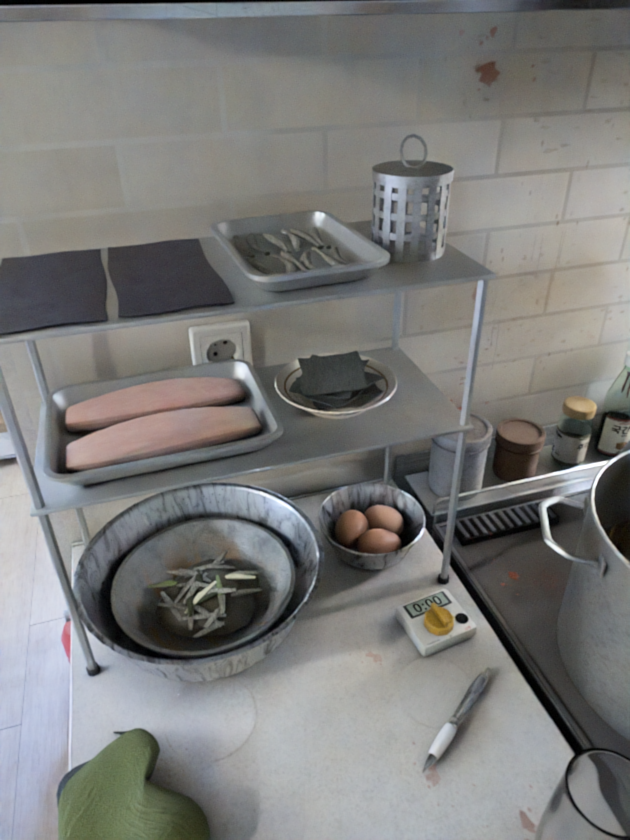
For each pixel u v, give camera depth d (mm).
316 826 559
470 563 825
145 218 670
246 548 785
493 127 733
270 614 709
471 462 871
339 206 727
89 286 556
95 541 720
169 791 554
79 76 588
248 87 635
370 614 753
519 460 915
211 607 697
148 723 641
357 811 569
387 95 679
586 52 720
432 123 709
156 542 768
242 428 636
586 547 596
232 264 603
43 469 574
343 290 544
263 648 633
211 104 633
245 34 611
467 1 342
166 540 775
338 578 801
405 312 827
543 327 909
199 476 598
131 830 536
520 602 770
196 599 698
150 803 535
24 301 530
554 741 620
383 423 670
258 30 612
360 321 814
